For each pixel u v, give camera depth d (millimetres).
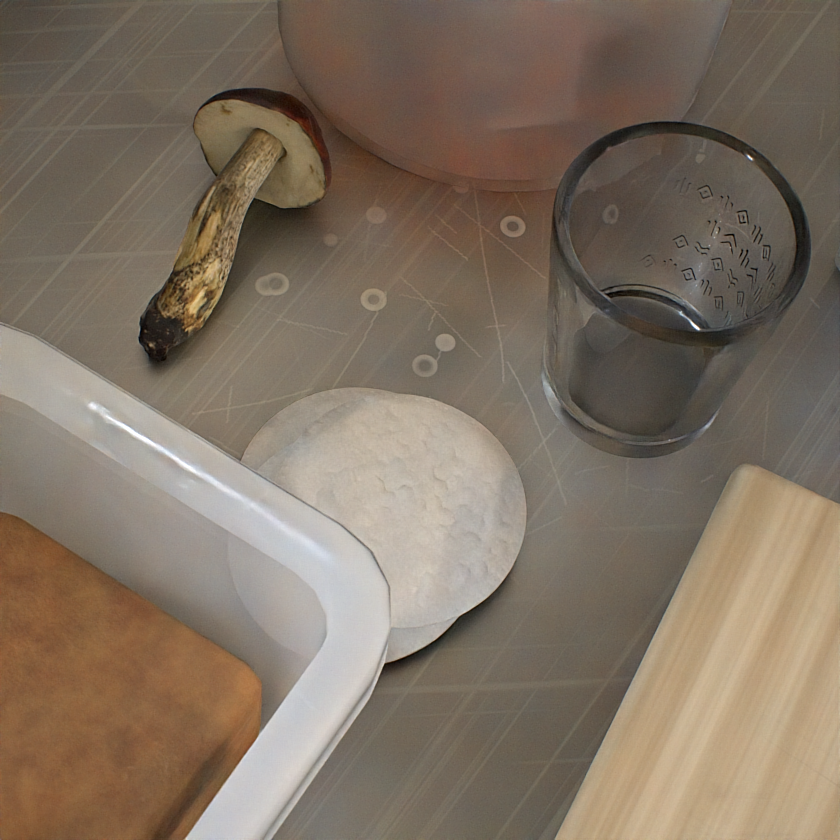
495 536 459
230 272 495
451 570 455
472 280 500
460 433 470
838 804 418
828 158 525
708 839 412
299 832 435
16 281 490
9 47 521
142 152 509
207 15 530
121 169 507
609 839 411
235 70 523
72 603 408
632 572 468
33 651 402
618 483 478
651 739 421
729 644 432
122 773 393
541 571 466
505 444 480
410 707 449
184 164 509
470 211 509
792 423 489
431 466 466
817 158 525
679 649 431
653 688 427
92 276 492
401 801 439
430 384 486
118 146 510
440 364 488
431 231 505
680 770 419
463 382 487
